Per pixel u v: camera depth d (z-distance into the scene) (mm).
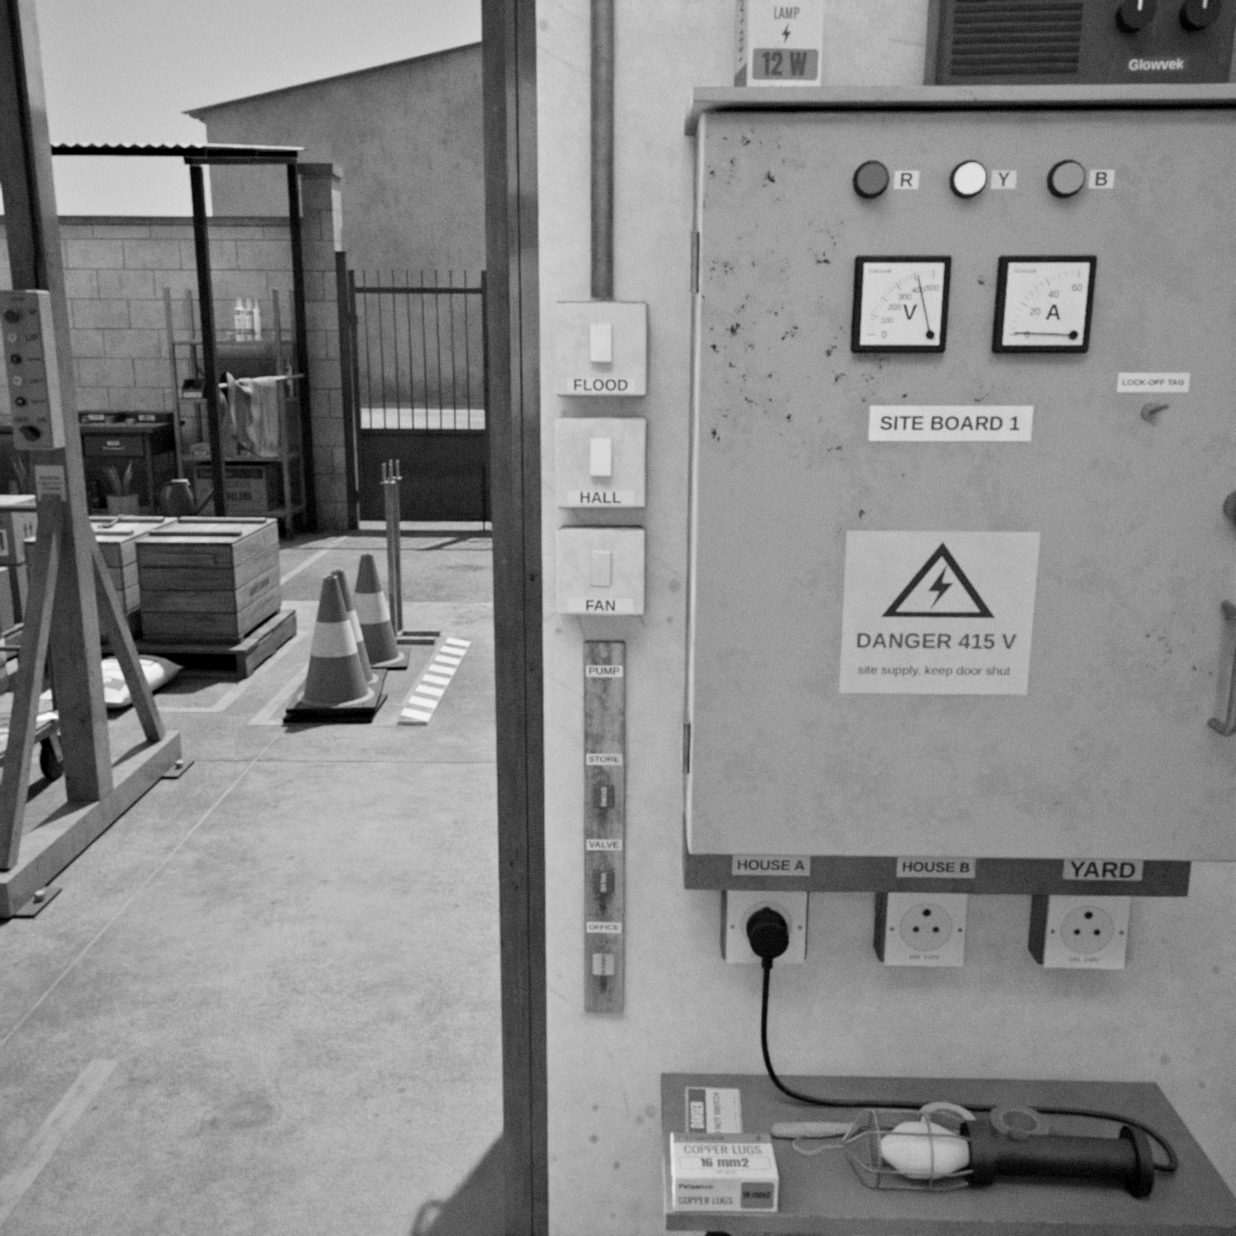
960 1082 1388
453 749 4446
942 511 1083
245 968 2926
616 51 1160
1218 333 1044
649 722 1311
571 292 1211
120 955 2987
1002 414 1062
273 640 5701
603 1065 1405
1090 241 1029
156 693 5118
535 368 1385
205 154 6774
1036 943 1329
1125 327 1044
